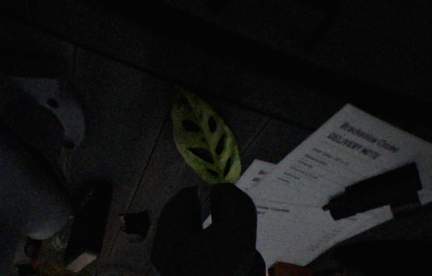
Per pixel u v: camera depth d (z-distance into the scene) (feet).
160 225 0.692
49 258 1.528
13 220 0.873
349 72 1.211
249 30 1.134
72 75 0.980
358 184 1.247
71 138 1.130
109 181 1.408
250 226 0.618
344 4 1.406
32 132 0.936
